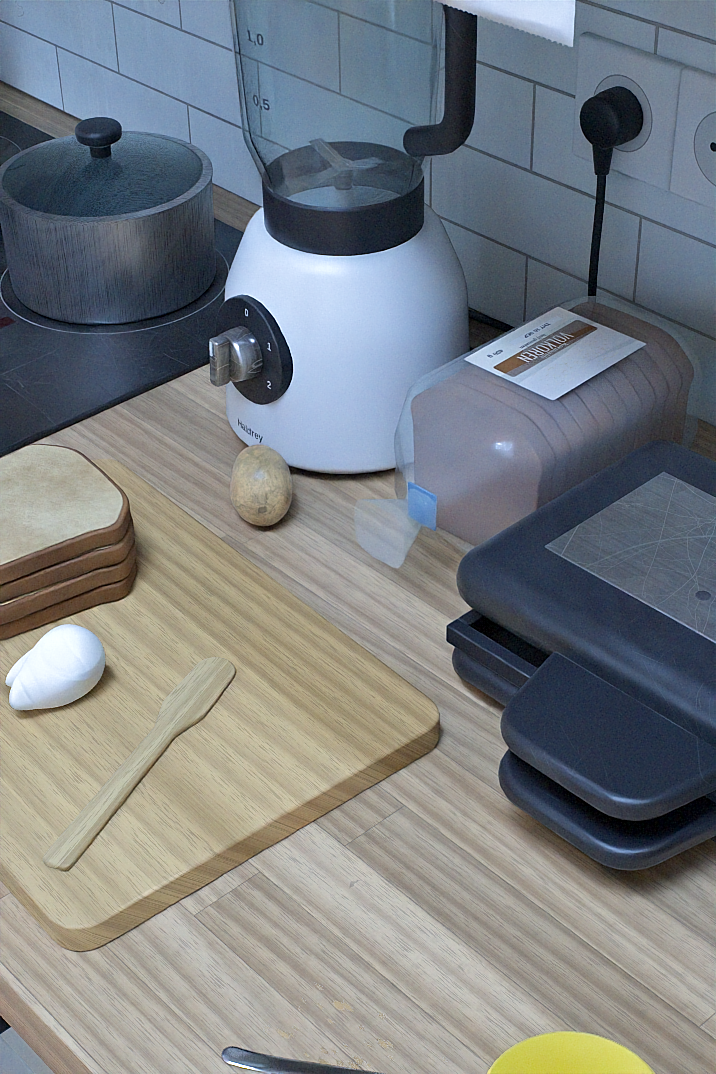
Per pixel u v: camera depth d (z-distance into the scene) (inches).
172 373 48.86
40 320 51.47
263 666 37.72
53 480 40.07
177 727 35.95
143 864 33.06
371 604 40.55
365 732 35.95
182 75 58.17
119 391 48.09
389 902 33.11
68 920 31.97
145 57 59.38
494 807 35.11
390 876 33.65
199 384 48.78
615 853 32.01
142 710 36.63
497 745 36.59
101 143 50.28
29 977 31.80
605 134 43.31
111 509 39.08
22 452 41.06
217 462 45.54
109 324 51.07
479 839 34.40
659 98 42.80
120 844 33.50
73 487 39.82
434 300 42.89
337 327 42.14
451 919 32.74
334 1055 30.28
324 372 42.71
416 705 36.60
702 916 32.69
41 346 50.21
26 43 64.90
